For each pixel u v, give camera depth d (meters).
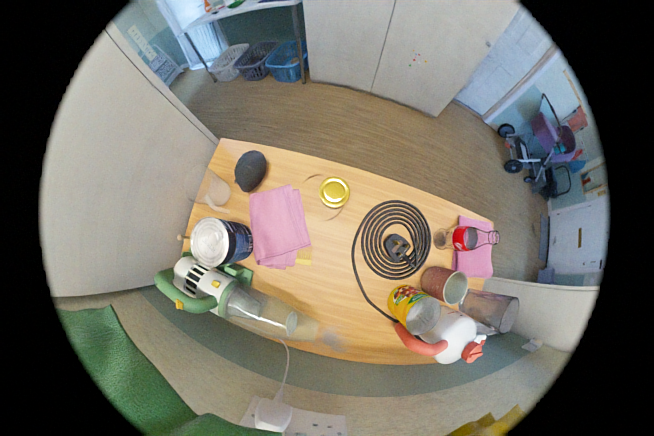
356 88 1.380
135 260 0.215
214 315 0.327
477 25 0.294
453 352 0.201
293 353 0.303
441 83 0.921
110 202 0.143
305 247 0.349
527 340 0.249
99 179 0.108
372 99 1.400
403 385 0.226
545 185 1.073
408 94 1.191
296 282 0.347
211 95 1.457
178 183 0.322
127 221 0.191
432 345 0.205
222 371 0.175
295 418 0.123
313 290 0.344
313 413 0.139
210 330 0.266
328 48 0.972
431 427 0.085
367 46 0.869
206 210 0.372
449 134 1.350
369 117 1.364
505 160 1.322
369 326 0.329
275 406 0.124
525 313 0.364
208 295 0.247
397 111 1.379
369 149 1.312
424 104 1.218
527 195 1.254
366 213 0.368
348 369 0.282
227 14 0.589
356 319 0.333
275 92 1.424
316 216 0.368
